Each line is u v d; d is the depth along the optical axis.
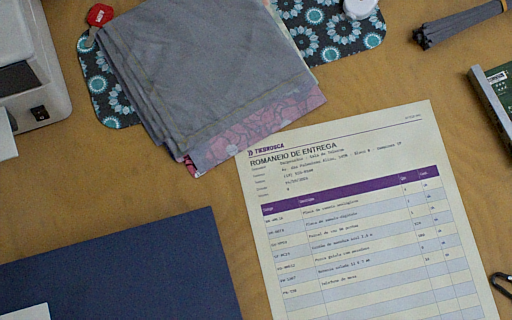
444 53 0.807
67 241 0.746
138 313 0.705
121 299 0.709
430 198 0.760
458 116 0.786
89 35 0.804
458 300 0.730
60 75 0.765
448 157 0.773
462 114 0.787
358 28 0.812
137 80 0.779
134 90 0.780
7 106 0.703
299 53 0.797
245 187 0.762
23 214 0.753
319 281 0.735
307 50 0.805
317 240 0.747
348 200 0.759
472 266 0.740
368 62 0.804
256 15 0.796
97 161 0.770
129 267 0.717
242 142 0.772
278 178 0.765
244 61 0.782
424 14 0.820
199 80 0.775
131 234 0.727
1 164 0.768
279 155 0.772
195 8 0.799
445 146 0.777
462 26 0.801
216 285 0.713
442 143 0.777
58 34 0.811
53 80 0.703
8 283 0.712
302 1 0.821
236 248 0.745
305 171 0.767
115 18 0.799
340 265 0.740
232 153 0.770
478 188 0.764
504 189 0.764
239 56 0.783
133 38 0.789
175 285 0.713
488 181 0.766
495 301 0.731
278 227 0.750
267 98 0.777
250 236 0.748
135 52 0.785
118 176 0.765
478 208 0.758
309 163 0.770
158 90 0.773
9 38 0.632
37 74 0.665
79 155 0.772
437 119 0.785
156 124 0.769
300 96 0.783
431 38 0.791
